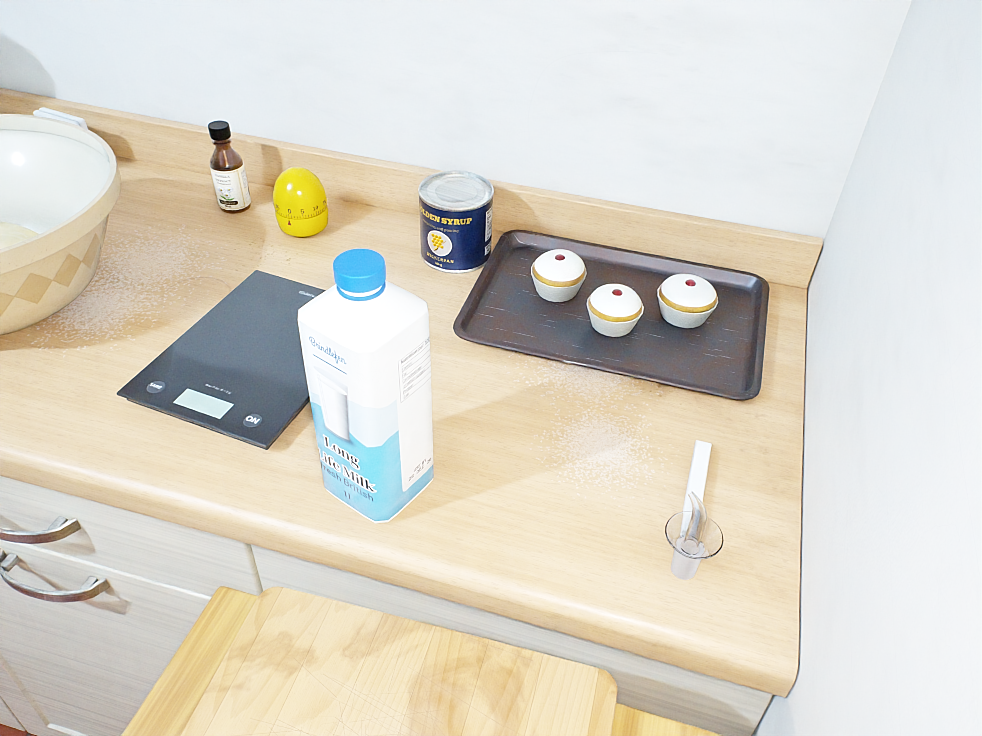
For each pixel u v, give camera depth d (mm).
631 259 950
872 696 431
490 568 641
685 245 940
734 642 602
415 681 566
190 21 961
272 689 559
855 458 566
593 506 690
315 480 701
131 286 893
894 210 618
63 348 815
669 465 728
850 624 495
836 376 685
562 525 675
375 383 564
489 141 947
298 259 942
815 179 867
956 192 481
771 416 778
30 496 790
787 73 808
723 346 850
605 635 626
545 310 885
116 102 1067
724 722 693
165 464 709
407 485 665
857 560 509
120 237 962
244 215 1007
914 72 662
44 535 782
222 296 886
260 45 954
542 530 670
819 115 825
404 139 978
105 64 1035
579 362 802
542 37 854
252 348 801
